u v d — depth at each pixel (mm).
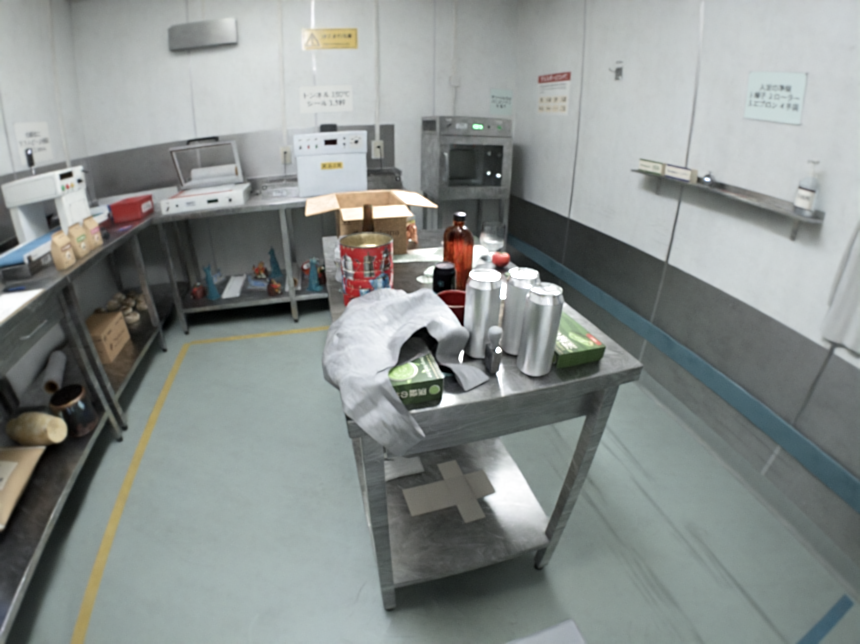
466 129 2516
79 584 937
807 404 1080
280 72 2448
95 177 2389
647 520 1268
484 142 2562
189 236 2747
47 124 1779
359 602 1048
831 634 708
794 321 1130
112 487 1340
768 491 1224
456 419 668
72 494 1266
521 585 1093
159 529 1205
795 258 1102
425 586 1104
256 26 2267
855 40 700
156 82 2243
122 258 2713
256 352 2350
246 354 2326
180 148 2177
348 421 614
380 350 712
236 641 891
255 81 2445
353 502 1407
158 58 2172
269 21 2274
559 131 2472
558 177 2585
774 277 1200
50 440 1167
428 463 1346
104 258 2589
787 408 1165
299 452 1631
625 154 1921
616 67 1825
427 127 2706
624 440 1667
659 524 1244
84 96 2112
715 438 1522
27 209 1435
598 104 2042
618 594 1023
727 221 1383
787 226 1116
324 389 2041
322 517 1338
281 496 1412
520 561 1174
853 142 809
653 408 1856
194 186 2440
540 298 649
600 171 2151
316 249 3128
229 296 2615
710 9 1179
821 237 989
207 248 2885
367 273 912
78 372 1734
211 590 1029
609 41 1818
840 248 924
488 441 1441
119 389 1644
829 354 994
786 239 1128
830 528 934
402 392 638
